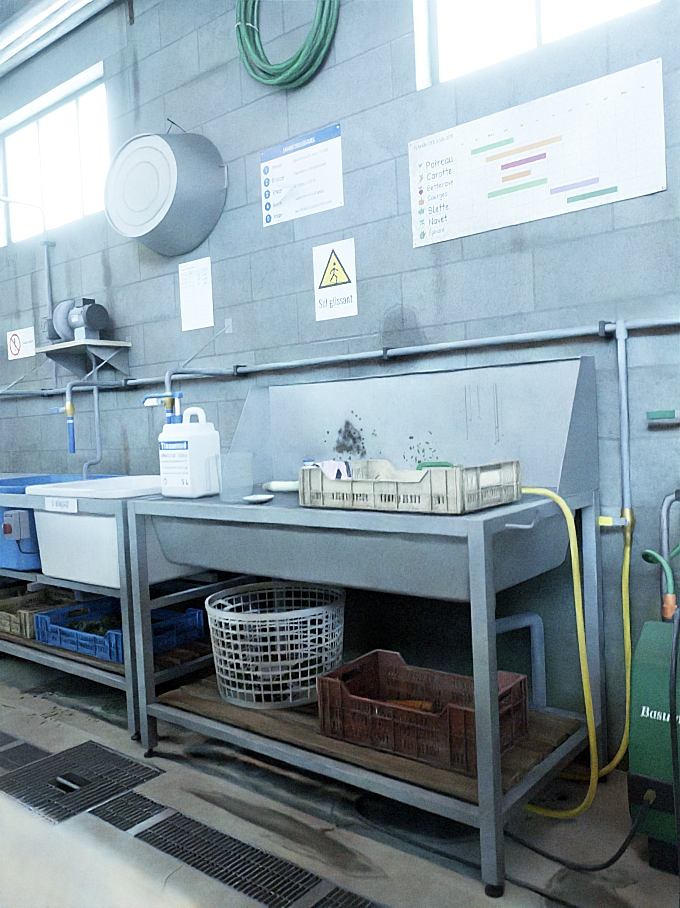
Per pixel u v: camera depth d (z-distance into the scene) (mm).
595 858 1832
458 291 2520
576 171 2237
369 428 2700
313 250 2903
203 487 2449
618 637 2252
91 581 2855
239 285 3178
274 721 2266
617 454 2219
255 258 3108
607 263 2203
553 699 2396
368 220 2735
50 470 4225
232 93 3133
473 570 1679
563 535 2128
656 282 2120
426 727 1930
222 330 3203
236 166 3145
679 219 2072
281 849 1935
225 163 3185
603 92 2173
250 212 3110
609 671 2276
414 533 1828
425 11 2618
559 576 2357
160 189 3140
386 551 1894
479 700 1690
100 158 3929
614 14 2253
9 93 4247
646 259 2133
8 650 3204
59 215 4205
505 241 2402
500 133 2382
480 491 1774
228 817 2105
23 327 4313
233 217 3175
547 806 2083
